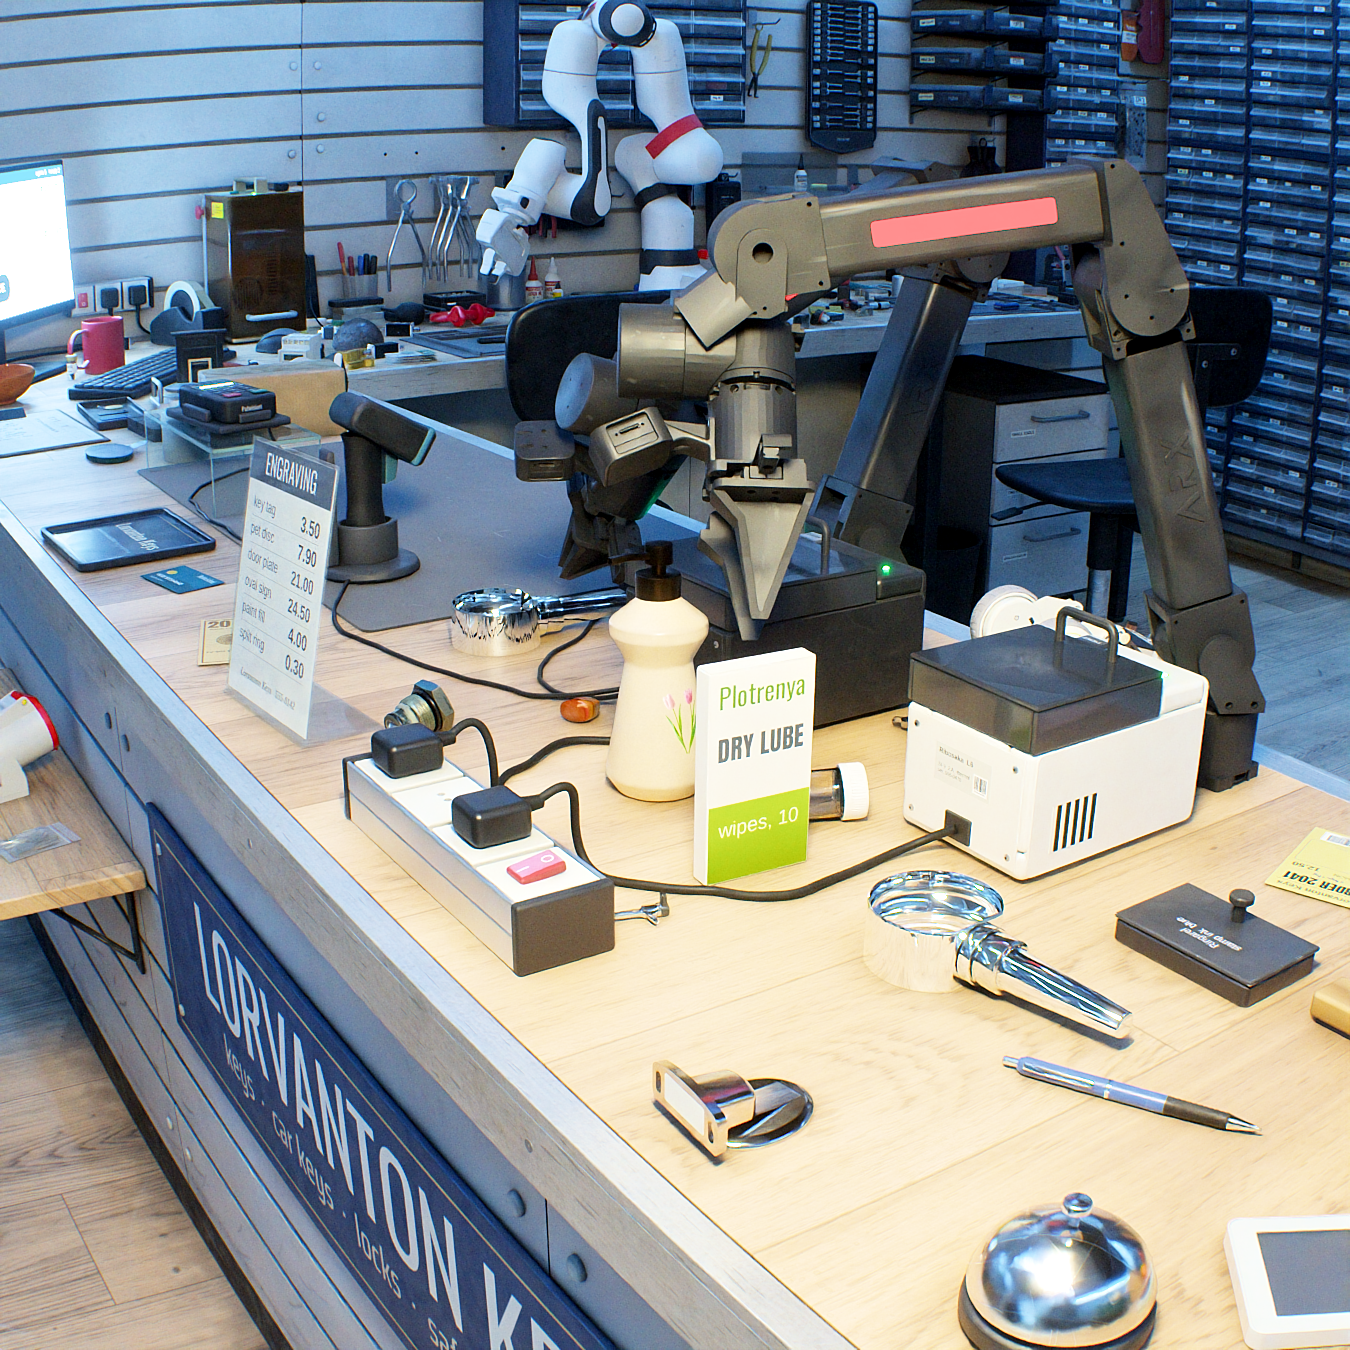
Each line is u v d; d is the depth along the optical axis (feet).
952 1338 2.038
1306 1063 2.646
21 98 9.685
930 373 4.477
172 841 4.742
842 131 13.299
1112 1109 2.549
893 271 13.902
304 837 3.501
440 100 11.377
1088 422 13.104
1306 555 15.161
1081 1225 2.010
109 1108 6.855
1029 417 12.705
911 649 4.213
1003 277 14.812
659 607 3.606
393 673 4.493
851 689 4.134
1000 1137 2.487
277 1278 4.956
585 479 4.421
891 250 3.337
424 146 11.419
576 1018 2.832
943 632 4.877
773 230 3.300
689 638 3.594
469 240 11.574
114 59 9.964
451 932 3.119
